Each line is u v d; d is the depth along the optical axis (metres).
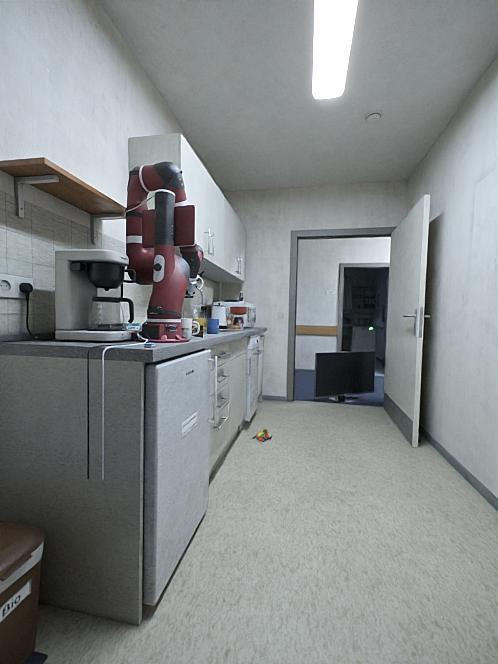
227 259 2.753
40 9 1.206
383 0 1.489
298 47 1.744
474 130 1.995
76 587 1.026
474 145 1.987
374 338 8.007
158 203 1.203
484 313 1.805
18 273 1.129
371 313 8.573
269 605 1.063
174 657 0.899
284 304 3.629
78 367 0.989
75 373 0.992
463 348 2.033
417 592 1.130
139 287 1.927
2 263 1.070
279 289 3.633
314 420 3.004
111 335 1.124
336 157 2.893
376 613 1.045
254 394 2.856
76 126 1.395
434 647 0.945
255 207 3.648
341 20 1.499
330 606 1.065
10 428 1.052
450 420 2.185
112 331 1.151
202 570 1.202
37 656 0.854
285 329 3.640
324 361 3.622
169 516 1.090
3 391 1.051
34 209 1.187
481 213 1.874
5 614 0.801
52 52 1.263
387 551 1.323
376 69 1.886
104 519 0.994
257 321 3.703
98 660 0.890
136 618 0.986
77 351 0.987
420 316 2.350
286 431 2.693
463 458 1.996
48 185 1.173
